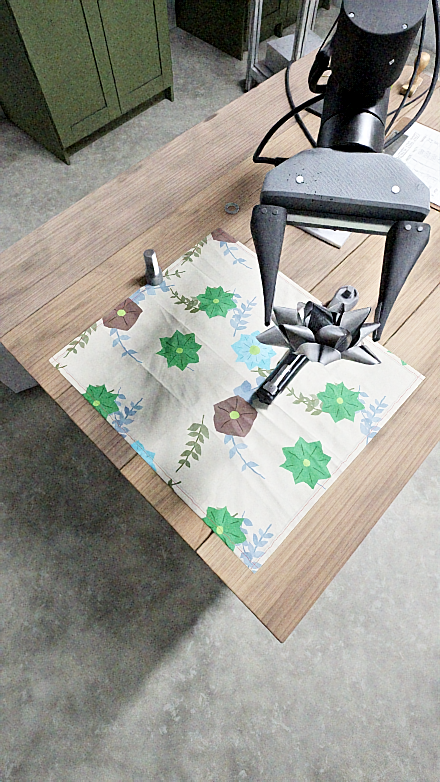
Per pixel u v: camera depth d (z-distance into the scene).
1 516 1.243
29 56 1.429
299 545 0.509
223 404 0.584
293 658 1.098
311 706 1.054
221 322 0.639
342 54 0.277
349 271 0.682
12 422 1.365
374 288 0.668
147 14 1.646
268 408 0.582
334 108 0.313
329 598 1.157
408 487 1.285
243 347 0.621
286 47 1.840
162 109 2.040
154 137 1.952
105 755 1.009
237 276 0.675
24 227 1.716
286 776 0.994
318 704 1.055
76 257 0.691
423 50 2.279
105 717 1.042
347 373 0.605
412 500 1.269
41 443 1.337
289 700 1.059
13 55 1.502
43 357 0.614
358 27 0.252
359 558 1.200
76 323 0.638
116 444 0.560
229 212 0.731
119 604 1.149
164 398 0.587
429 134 0.820
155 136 1.955
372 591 1.165
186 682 1.074
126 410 0.579
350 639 1.116
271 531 0.515
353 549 0.507
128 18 1.601
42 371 0.604
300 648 1.107
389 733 1.030
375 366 0.610
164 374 0.602
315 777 0.994
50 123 1.687
